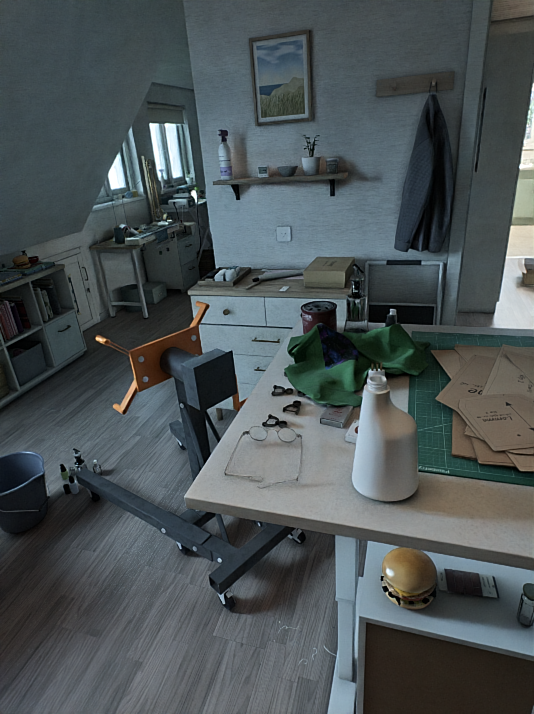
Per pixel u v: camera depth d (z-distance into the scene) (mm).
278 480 749
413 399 939
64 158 3263
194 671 1459
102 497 2233
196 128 6322
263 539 1737
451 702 959
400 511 669
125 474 2380
